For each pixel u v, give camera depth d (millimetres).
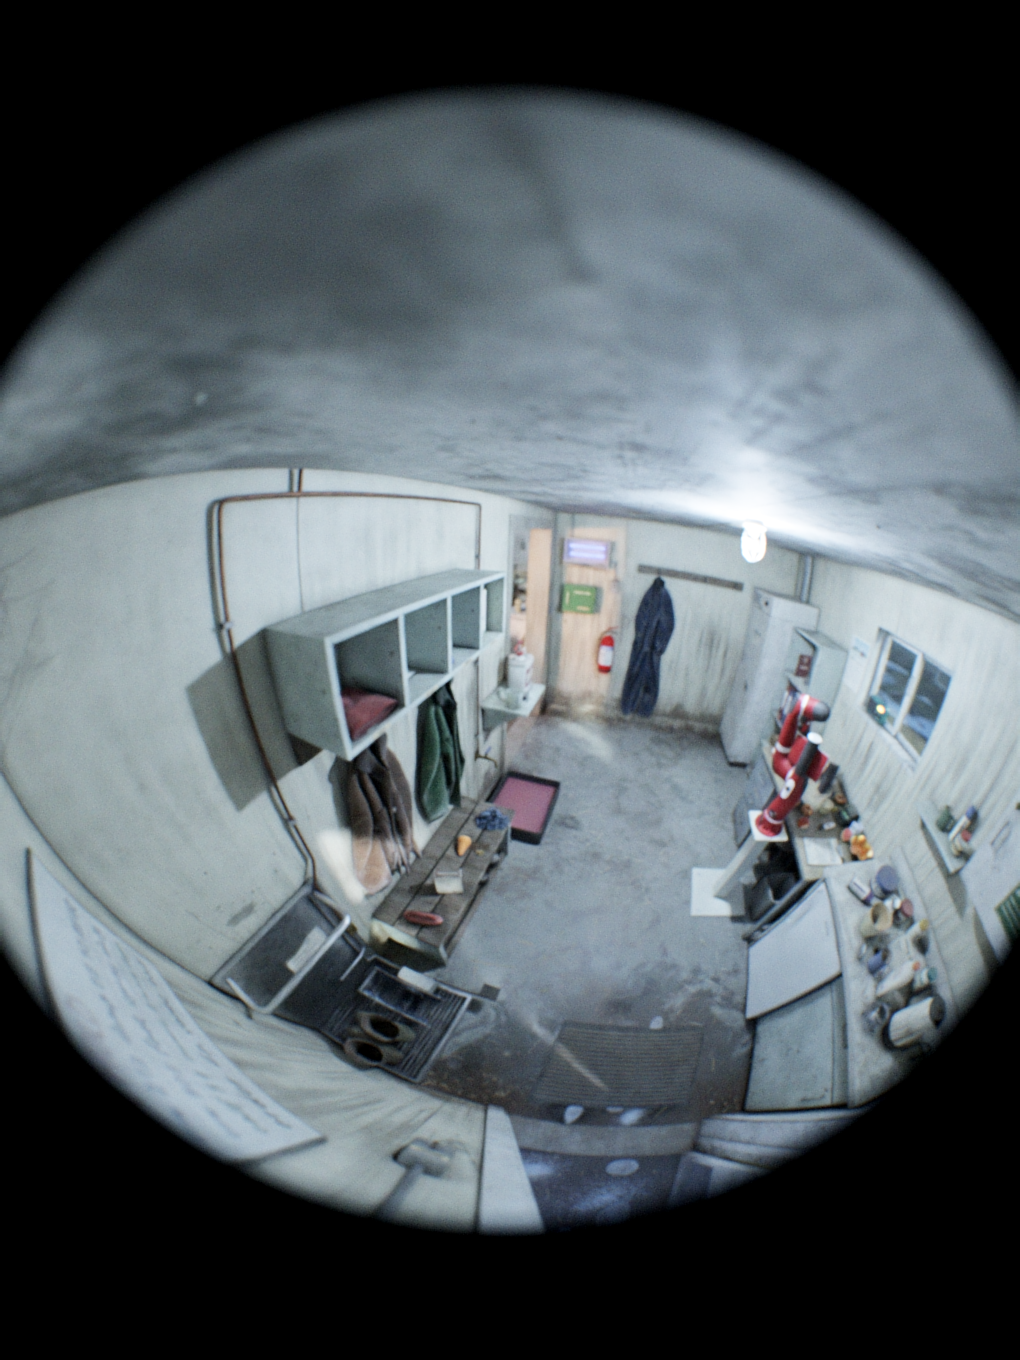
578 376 277
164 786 426
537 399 365
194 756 522
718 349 148
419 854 1416
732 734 2994
